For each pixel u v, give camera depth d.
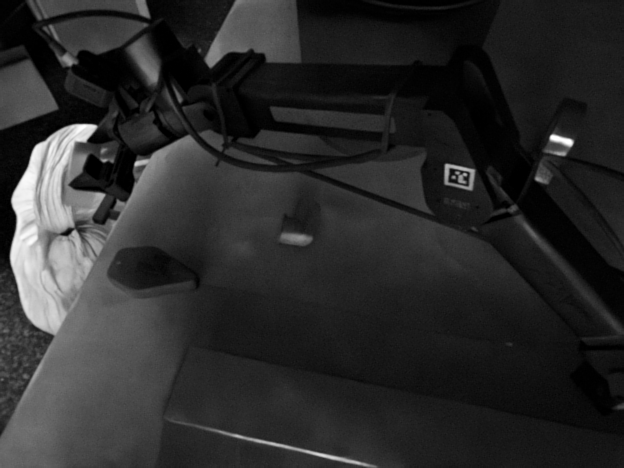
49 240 0.978
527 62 0.893
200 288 0.625
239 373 0.541
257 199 0.708
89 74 0.484
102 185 0.523
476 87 0.385
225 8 2.475
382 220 0.686
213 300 0.615
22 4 2.359
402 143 0.380
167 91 0.443
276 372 0.541
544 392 0.549
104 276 0.635
